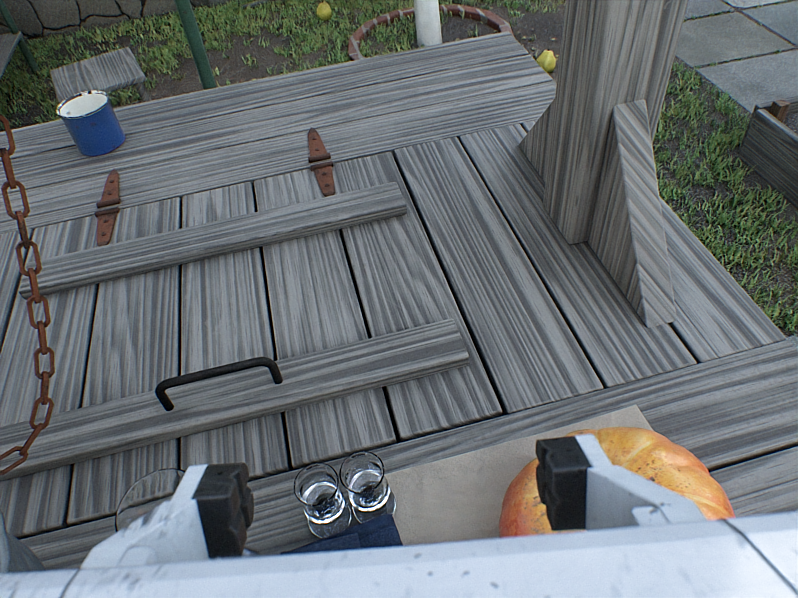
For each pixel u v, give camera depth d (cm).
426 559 10.6
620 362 66.2
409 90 111.1
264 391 65.5
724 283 72.7
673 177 212.9
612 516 13.8
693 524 11.0
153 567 11.0
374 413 64.5
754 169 210.9
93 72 229.7
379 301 75.5
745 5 302.2
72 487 61.4
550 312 72.0
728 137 221.2
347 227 85.8
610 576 9.9
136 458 63.1
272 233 83.6
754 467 56.7
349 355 67.8
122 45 333.9
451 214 85.8
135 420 64.3
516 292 74.6
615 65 61.6
